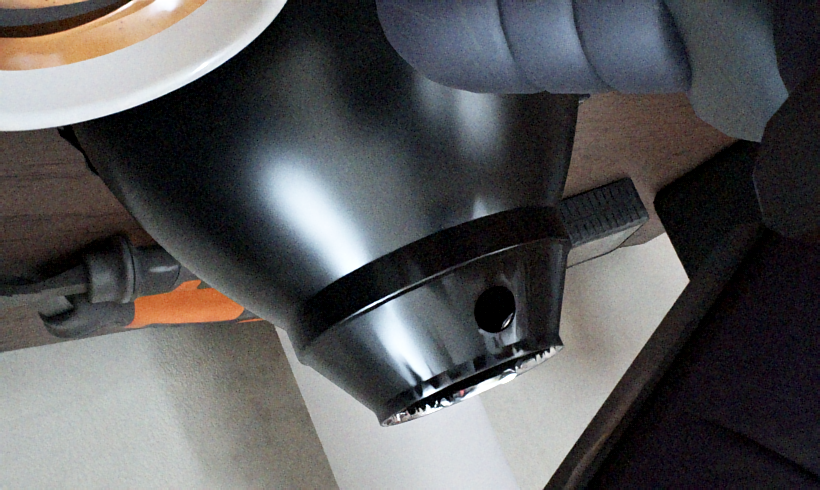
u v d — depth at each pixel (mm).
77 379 600
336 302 296
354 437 593
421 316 292
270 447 663
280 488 655
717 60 95
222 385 659
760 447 62
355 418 593
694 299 71
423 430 587
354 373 305
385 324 294
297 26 275
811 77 76
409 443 585
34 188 402
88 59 228
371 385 305
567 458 69
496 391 814
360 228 288
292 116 279
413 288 289
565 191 714
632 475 64
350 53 276
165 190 299
